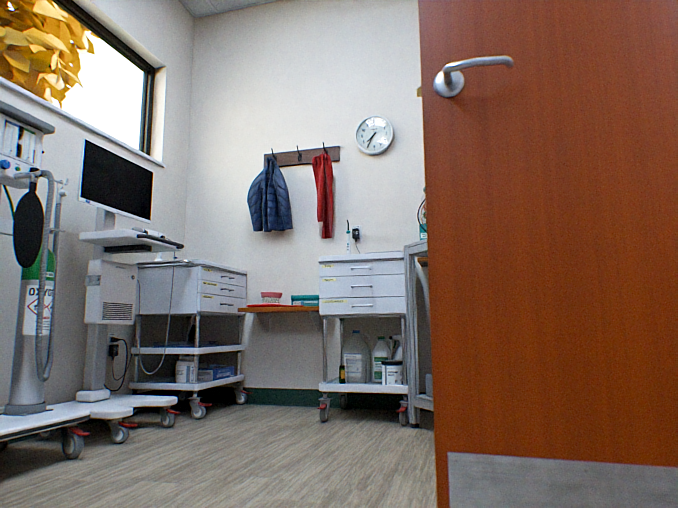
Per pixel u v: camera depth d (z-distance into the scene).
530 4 1.002
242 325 3.110
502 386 0.909
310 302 2.842
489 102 0.998
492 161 0.978
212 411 2.744
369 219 2.983
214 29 3.533
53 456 1.785
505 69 0.998
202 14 3.556
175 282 2.638
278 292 2.974
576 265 0.901
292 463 1.669
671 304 0.844
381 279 2.449
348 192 3.049
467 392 0.926
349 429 2.227
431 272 0.982
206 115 3.436
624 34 0.936
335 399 2.868
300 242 3.087
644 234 0.874
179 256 3.258
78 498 1.336
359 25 3.209
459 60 1.032
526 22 0.999
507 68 0.997
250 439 2.038
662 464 0.814
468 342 0.940
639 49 0.924
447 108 1.024
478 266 0.955
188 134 3.440
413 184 2.940
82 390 2.396
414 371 2.292
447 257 0.977
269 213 3.041
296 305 2.799
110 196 2.319
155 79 3.234
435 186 1.007
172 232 3.194
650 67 0.913
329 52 3.240
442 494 0.913
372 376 2.831
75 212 2.409
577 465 0.851
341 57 3.209
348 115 3.130
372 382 2.659
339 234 3.023
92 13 2.681
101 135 2.601
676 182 0.870
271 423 2.382
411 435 2.093
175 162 3.267
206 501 1.306
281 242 3.124
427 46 1.059
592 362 0.869
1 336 1.998
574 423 0.863
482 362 0.926
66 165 2.369
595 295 0.883
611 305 0.873
